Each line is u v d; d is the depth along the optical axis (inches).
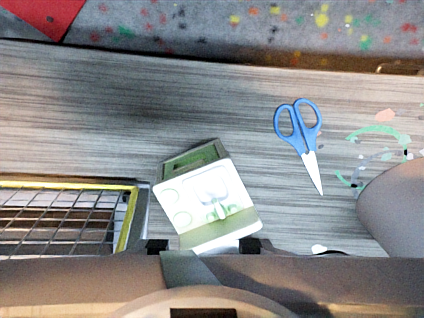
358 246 20.49
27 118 16.53
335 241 20.26
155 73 16.32
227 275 4.47
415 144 18.66
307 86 17.14
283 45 49.31
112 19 46.42
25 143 16.90
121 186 16.63
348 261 4.99
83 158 17.37
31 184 16.15
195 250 13.72
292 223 19.64
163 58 16.19
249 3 47.19
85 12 45.93
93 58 15.90
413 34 50.48
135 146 17.39
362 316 3.80
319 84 17.16
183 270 3.93
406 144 18.61
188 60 16.37
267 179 18.62
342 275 4.54
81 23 46.30
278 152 18.16
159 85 16.51
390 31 50.05
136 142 17.32
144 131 17.17
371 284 4.32
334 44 49.90
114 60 15.99
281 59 49.90
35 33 46.28
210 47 48.52
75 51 15.75
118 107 16.69
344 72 17.21
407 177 17.74
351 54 50.57
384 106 17.83
